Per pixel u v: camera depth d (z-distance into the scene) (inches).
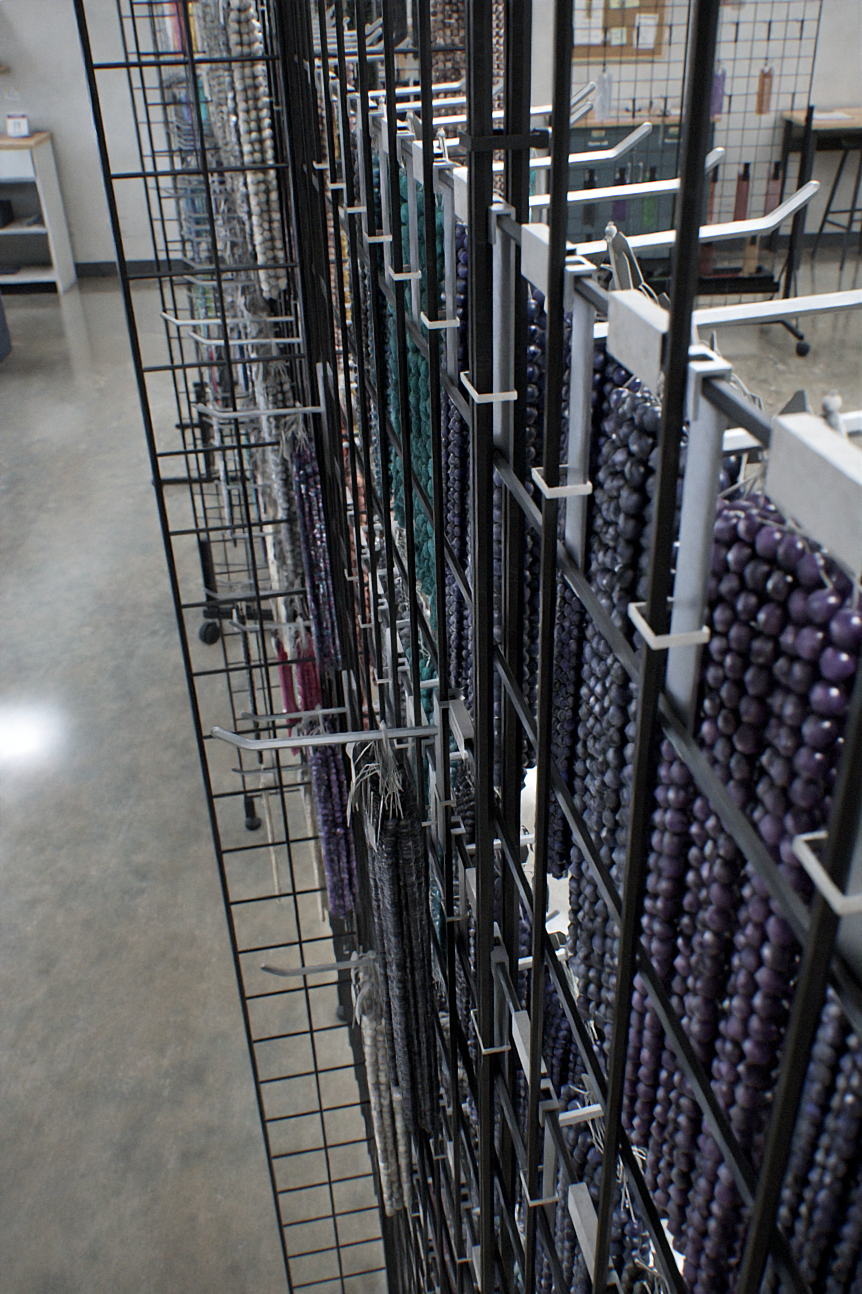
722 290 232.63
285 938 97.71
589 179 220.50
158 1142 81.31
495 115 23.98
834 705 8.44
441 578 19.18
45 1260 74.20
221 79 49.22
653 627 9.23
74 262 298.32
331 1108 58.25
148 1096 84.61
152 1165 79.78
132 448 195.74
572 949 16.85
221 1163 79.75
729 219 298.99
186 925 99.37
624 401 12.38
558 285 10.68
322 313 34.37
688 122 7.30
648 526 11.40
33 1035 89.73
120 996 92.82
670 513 8.71
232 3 34.97
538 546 17.84
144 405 38.00
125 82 277.05
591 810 15.25
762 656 9.42
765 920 9.98
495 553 17.78
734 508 10.02
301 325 41.57
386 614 29.26
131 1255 74.31
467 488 20.89
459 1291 30.26
